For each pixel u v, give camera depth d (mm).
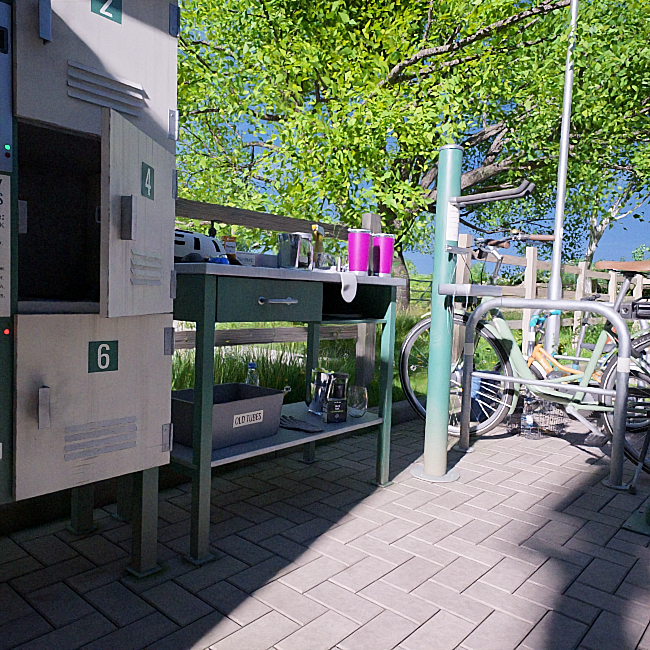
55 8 1212
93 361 1326
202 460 1581
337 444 2889
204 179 12086
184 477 2238
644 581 1596
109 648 1213
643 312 2341
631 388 2559
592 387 2671
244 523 1872
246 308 1663
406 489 2260
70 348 1283
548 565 1664
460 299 2346
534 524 1964
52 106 1219
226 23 7682
